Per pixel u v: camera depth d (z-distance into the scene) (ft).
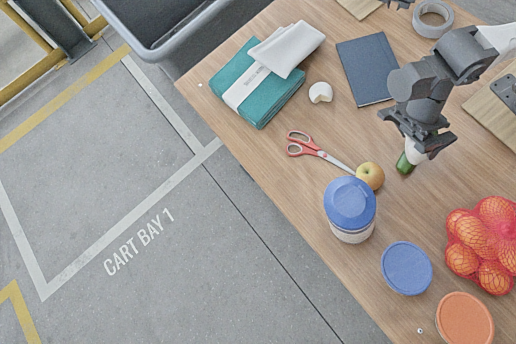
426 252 3.688
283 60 4.443
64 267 7.073
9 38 15.164
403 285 3.349
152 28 8.163
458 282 3.537
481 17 7.716
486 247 3.325
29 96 8.970
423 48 4.621
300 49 4.580
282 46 4.572
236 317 6.205
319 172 4.207
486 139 4.036
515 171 3.852
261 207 6.889
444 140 2.912
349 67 4.625
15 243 7.453
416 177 4.000
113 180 7.650
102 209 7.427
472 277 3.533
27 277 7.119
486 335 3.094
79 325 6.590
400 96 2.719
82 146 8.121
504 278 3.299
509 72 4.264
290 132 4.431
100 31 9.412
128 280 6.764
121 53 9.020
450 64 2.668
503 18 7.618
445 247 3.677
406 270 3.394
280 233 6.638
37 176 8.007
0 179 8.140
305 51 4.569
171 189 7.346
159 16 8.119
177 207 7.172
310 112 4.531
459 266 3.427
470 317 3.164
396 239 3.784
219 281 6.485
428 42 4.643
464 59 2.584
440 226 3.762
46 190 7.827
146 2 7.777
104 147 8.013
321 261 6.331
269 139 4.479
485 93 4.212
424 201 3.886
